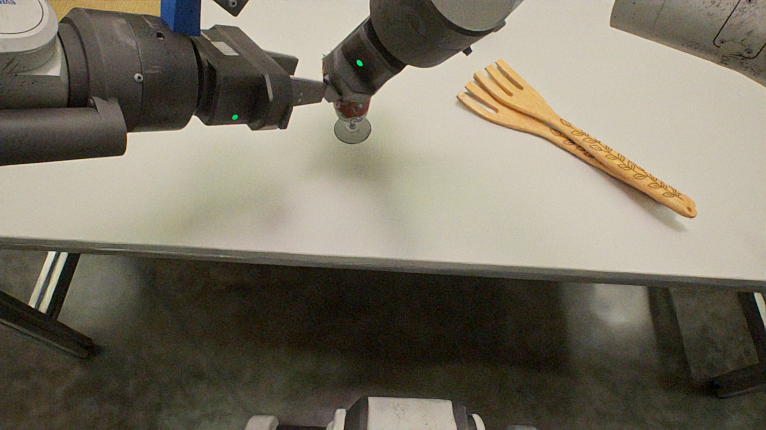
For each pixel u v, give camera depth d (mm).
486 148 614
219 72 388
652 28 278
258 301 1277
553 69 677
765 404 1172
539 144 618
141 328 1241
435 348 1226
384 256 544
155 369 1195
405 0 364
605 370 1205
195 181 587
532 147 615
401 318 1260
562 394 1178
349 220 565
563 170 600
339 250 547
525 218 569
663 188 551
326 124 629
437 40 375
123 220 562
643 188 558
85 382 1179
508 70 660
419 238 555
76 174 590
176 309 1265
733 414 1161
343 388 1179
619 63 684
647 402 1172
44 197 575
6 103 310
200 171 594
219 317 1256
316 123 629
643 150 615
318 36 702
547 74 673
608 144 619
